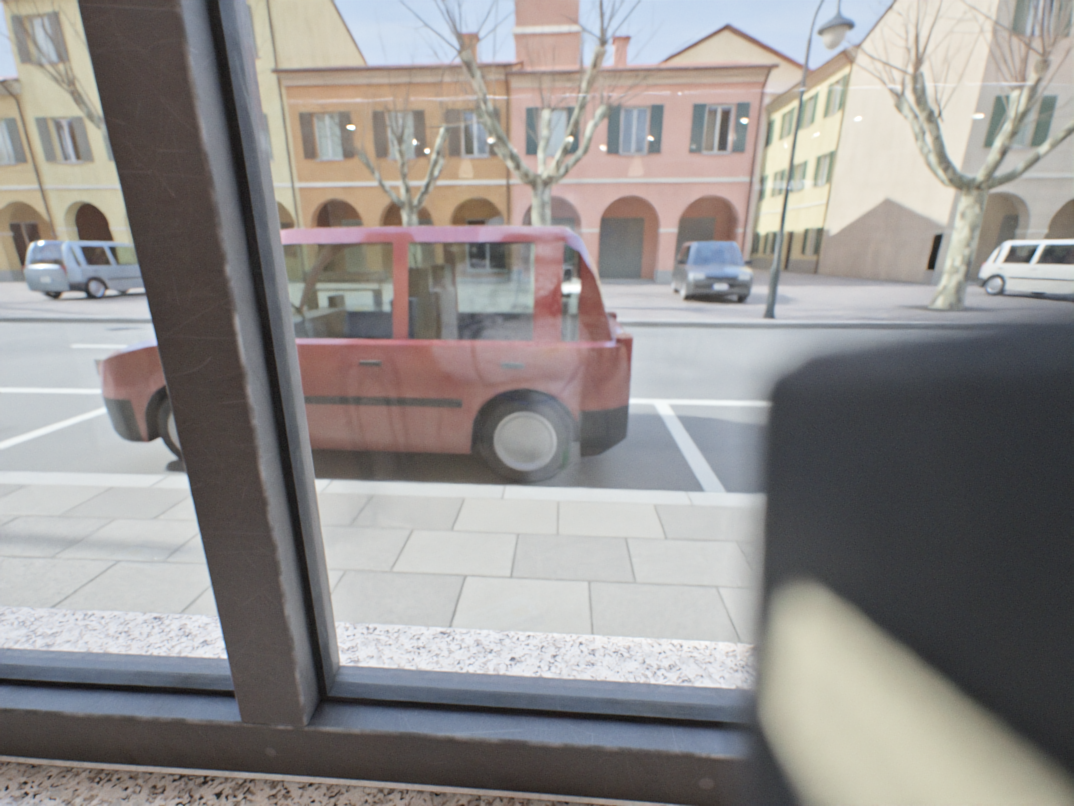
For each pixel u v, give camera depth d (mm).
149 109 244
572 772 356
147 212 259
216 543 319
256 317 291
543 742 351
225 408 290
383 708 378
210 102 250
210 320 274
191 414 293
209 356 281
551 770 357
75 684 399
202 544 321
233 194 268
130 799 366
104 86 242
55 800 366
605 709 369
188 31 235
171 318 276
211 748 376
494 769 361
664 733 357
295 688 352
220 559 323
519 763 357
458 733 358
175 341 279
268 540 315
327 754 369
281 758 374
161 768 389
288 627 336
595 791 359
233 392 286
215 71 253
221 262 264
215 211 257
